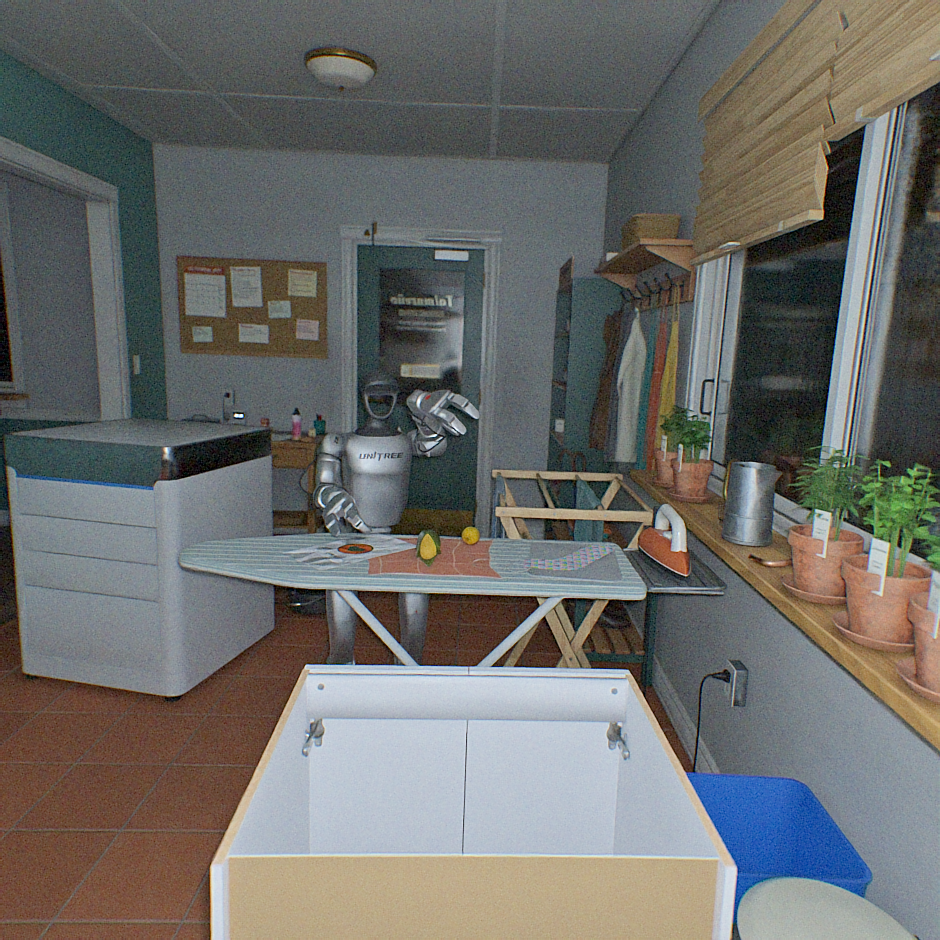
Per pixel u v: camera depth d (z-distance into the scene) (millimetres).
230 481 2881
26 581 2766
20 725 2525
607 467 4053
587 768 1305
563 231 4668
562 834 1327
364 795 1298
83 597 2709
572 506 3982
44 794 2163
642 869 830
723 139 2222
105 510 2619
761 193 1893
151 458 2531
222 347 4800
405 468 2149
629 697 1238
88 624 2724
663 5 2517
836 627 1196
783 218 1789
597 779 1310
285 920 824
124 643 2696
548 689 1245
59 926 1698
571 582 1566
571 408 3993
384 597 3848
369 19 2697
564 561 1697
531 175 4608
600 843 1333
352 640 2157
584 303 3891
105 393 4260
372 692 1234
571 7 2547
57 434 2722
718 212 2227
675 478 2158
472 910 831
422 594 2218
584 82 3238
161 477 2536
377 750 1283
